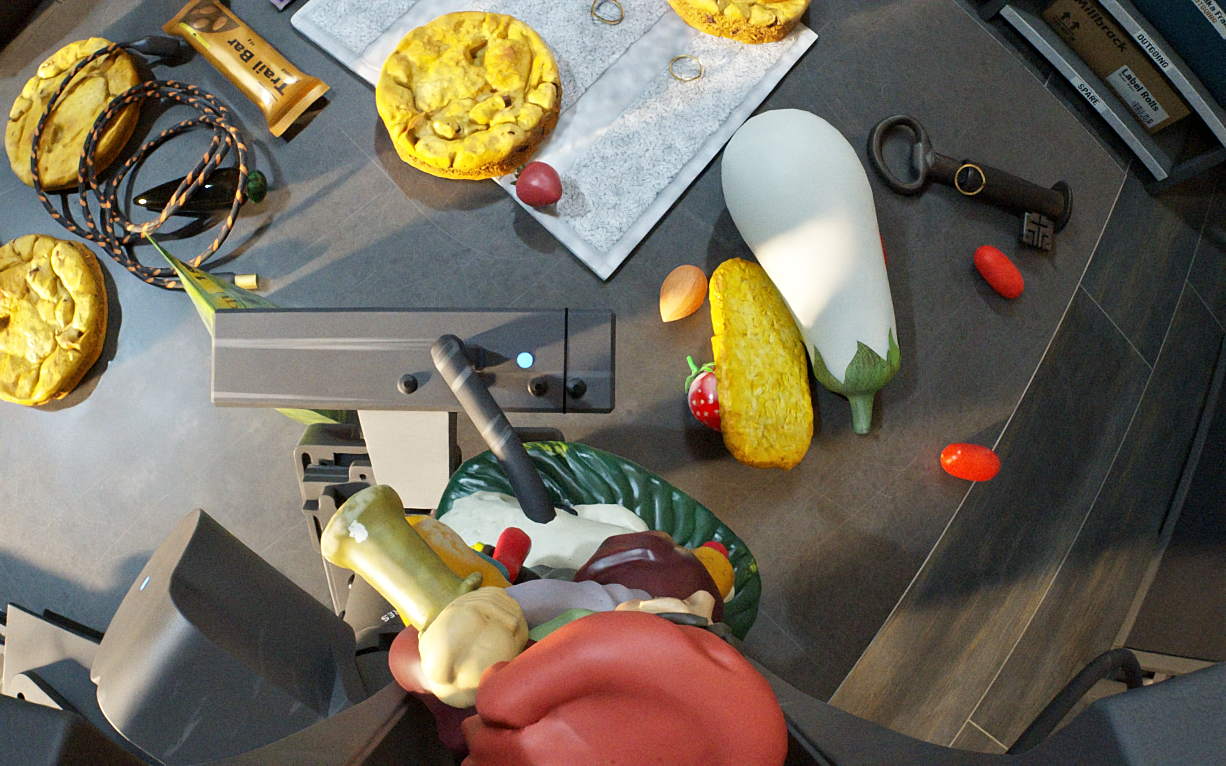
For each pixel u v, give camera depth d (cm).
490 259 43.0
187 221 40.3
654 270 44.5
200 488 38.6
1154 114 152.0
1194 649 113.1
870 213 39.5
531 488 17.8
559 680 6.0
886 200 47.7
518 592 9.9
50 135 37.5
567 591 10.3
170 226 40.1
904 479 45.3
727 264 41.9
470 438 41.5
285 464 39.6
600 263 43.5
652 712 5.9
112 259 39.2
